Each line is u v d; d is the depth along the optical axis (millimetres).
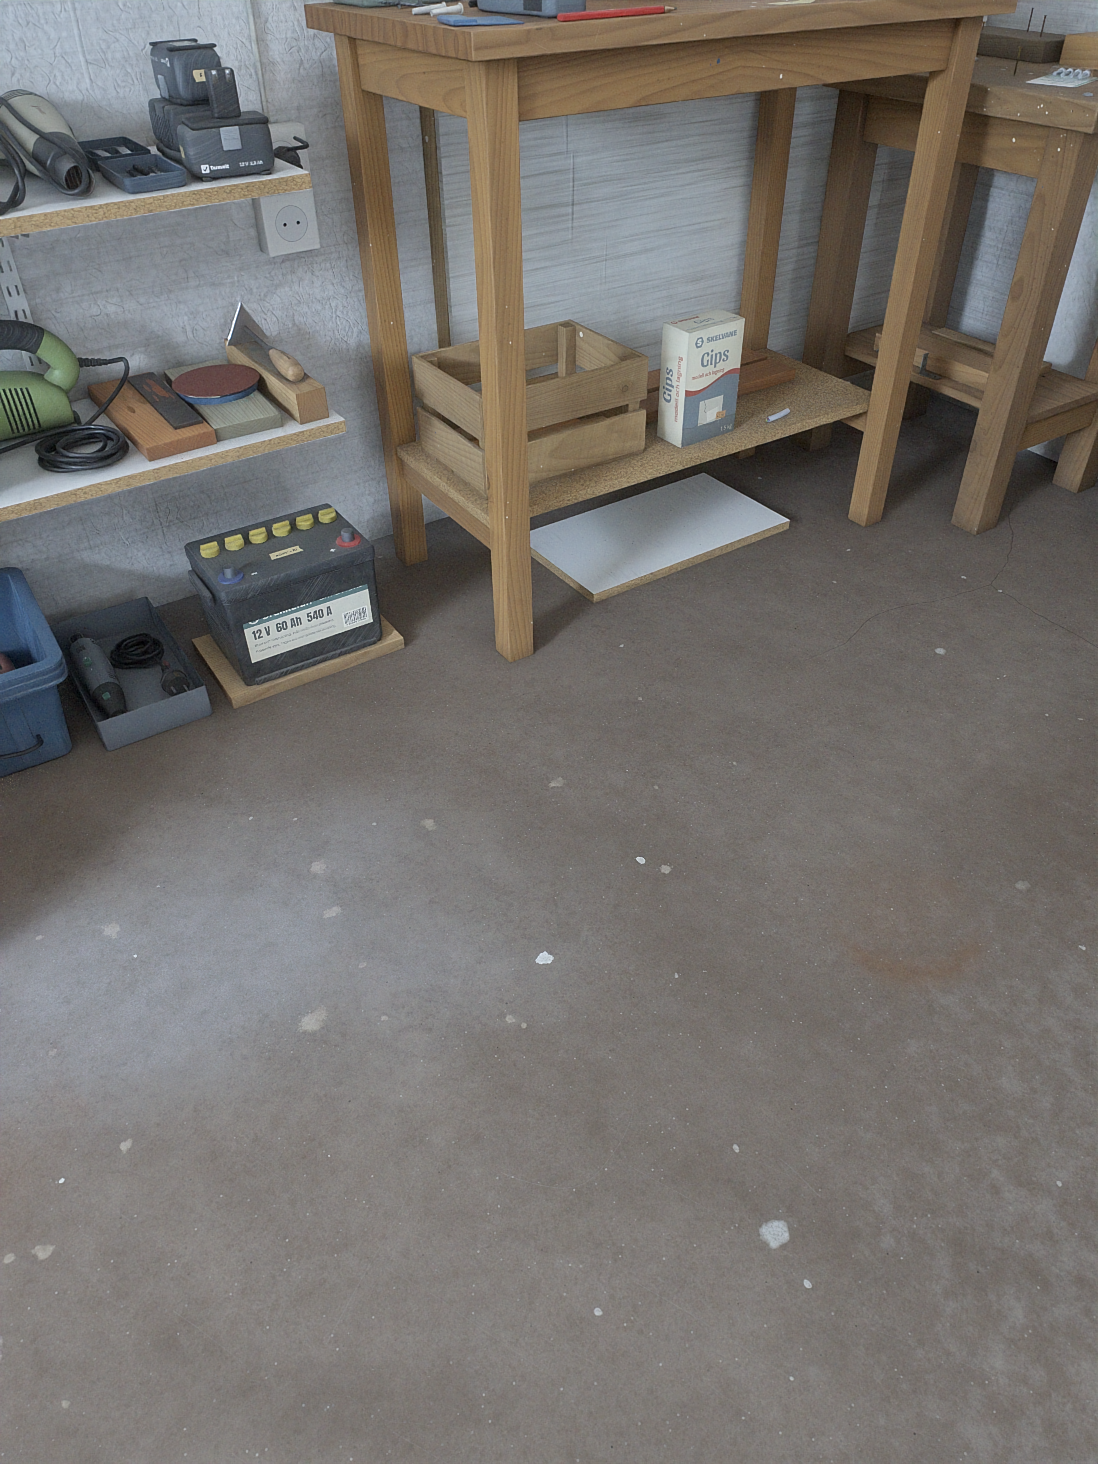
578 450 1632
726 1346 884
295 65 1471
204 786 1443
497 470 1457
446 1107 1062
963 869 1306
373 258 1555
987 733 1511
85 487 1321
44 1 1278
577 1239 957
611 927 1242
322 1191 995
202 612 1786
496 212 1240
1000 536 1956
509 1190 994
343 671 1648
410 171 1641
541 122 1654
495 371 1361
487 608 1784
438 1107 1062
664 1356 879
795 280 2129
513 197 1241
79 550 1675
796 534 1970
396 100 1572
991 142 1667
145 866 1327
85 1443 832
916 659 1654
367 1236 961
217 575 1506
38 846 1357
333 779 1451
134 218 1463
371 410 1828
